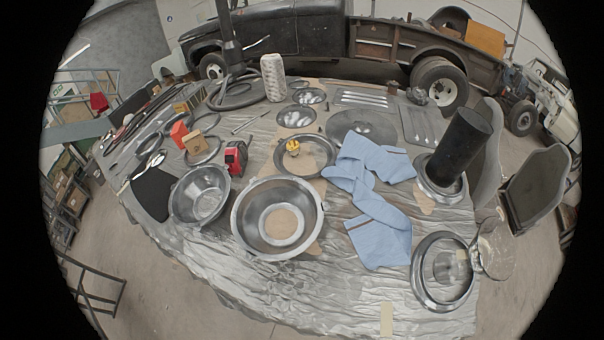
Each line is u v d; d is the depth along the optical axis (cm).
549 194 39.8
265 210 36.9
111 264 76.3
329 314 22.7
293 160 46.5
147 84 104.0
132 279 74.5
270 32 179.3
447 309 18.6
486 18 188.1
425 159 44.3
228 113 66.1
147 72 372.2
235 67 65.9
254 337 65.1
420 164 41.0
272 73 57.1
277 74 58.1
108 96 169.7
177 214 31.5
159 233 32.1
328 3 136.9
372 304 23.1
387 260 26.0
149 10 252.1
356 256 29.6
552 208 35.8
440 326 17.1
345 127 52.0
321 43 179.6
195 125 63.0
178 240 31.5
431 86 184.8
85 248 74.4
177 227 33.7
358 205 35.4
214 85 93.3
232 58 61.9
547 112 105.0
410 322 19.4
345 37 180.5
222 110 66.6
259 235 32.8
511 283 53.7
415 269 25.6
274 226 34.6
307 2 141.1
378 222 33.4
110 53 205.3
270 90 62.8
